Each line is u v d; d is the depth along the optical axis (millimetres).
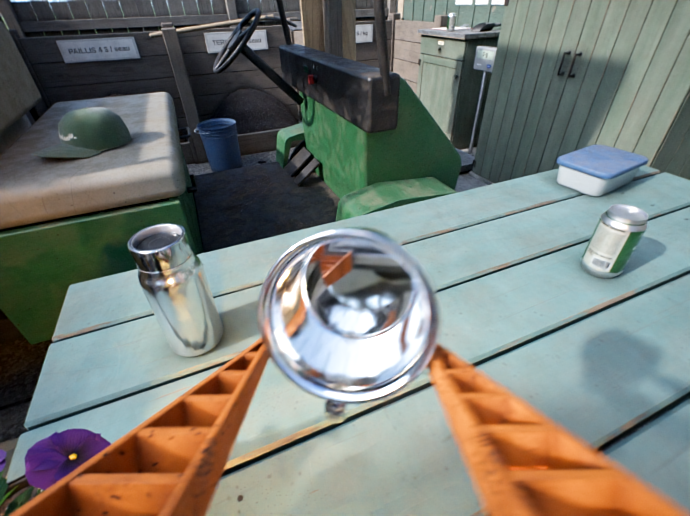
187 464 93
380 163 1437
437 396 453
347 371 156
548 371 480
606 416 427
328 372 152
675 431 411
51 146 1138
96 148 1067
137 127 1293
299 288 182
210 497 86
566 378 471
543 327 543
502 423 110
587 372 477
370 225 797
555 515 77
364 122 1191
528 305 582
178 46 2612
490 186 946
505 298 597
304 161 2024
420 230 776
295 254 132
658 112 1570
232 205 1786
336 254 183
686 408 433
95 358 514
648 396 447
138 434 91
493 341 523
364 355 170
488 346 516
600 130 1815
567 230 763
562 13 1839
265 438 414
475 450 91
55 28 3076
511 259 684
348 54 2235
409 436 413
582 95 1851
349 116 1291
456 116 3043
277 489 371
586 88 1824
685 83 1461
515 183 958
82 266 1034
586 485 76
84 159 1036
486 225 787
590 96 1816
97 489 75
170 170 999
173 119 1444
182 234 432
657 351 503
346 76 1229
